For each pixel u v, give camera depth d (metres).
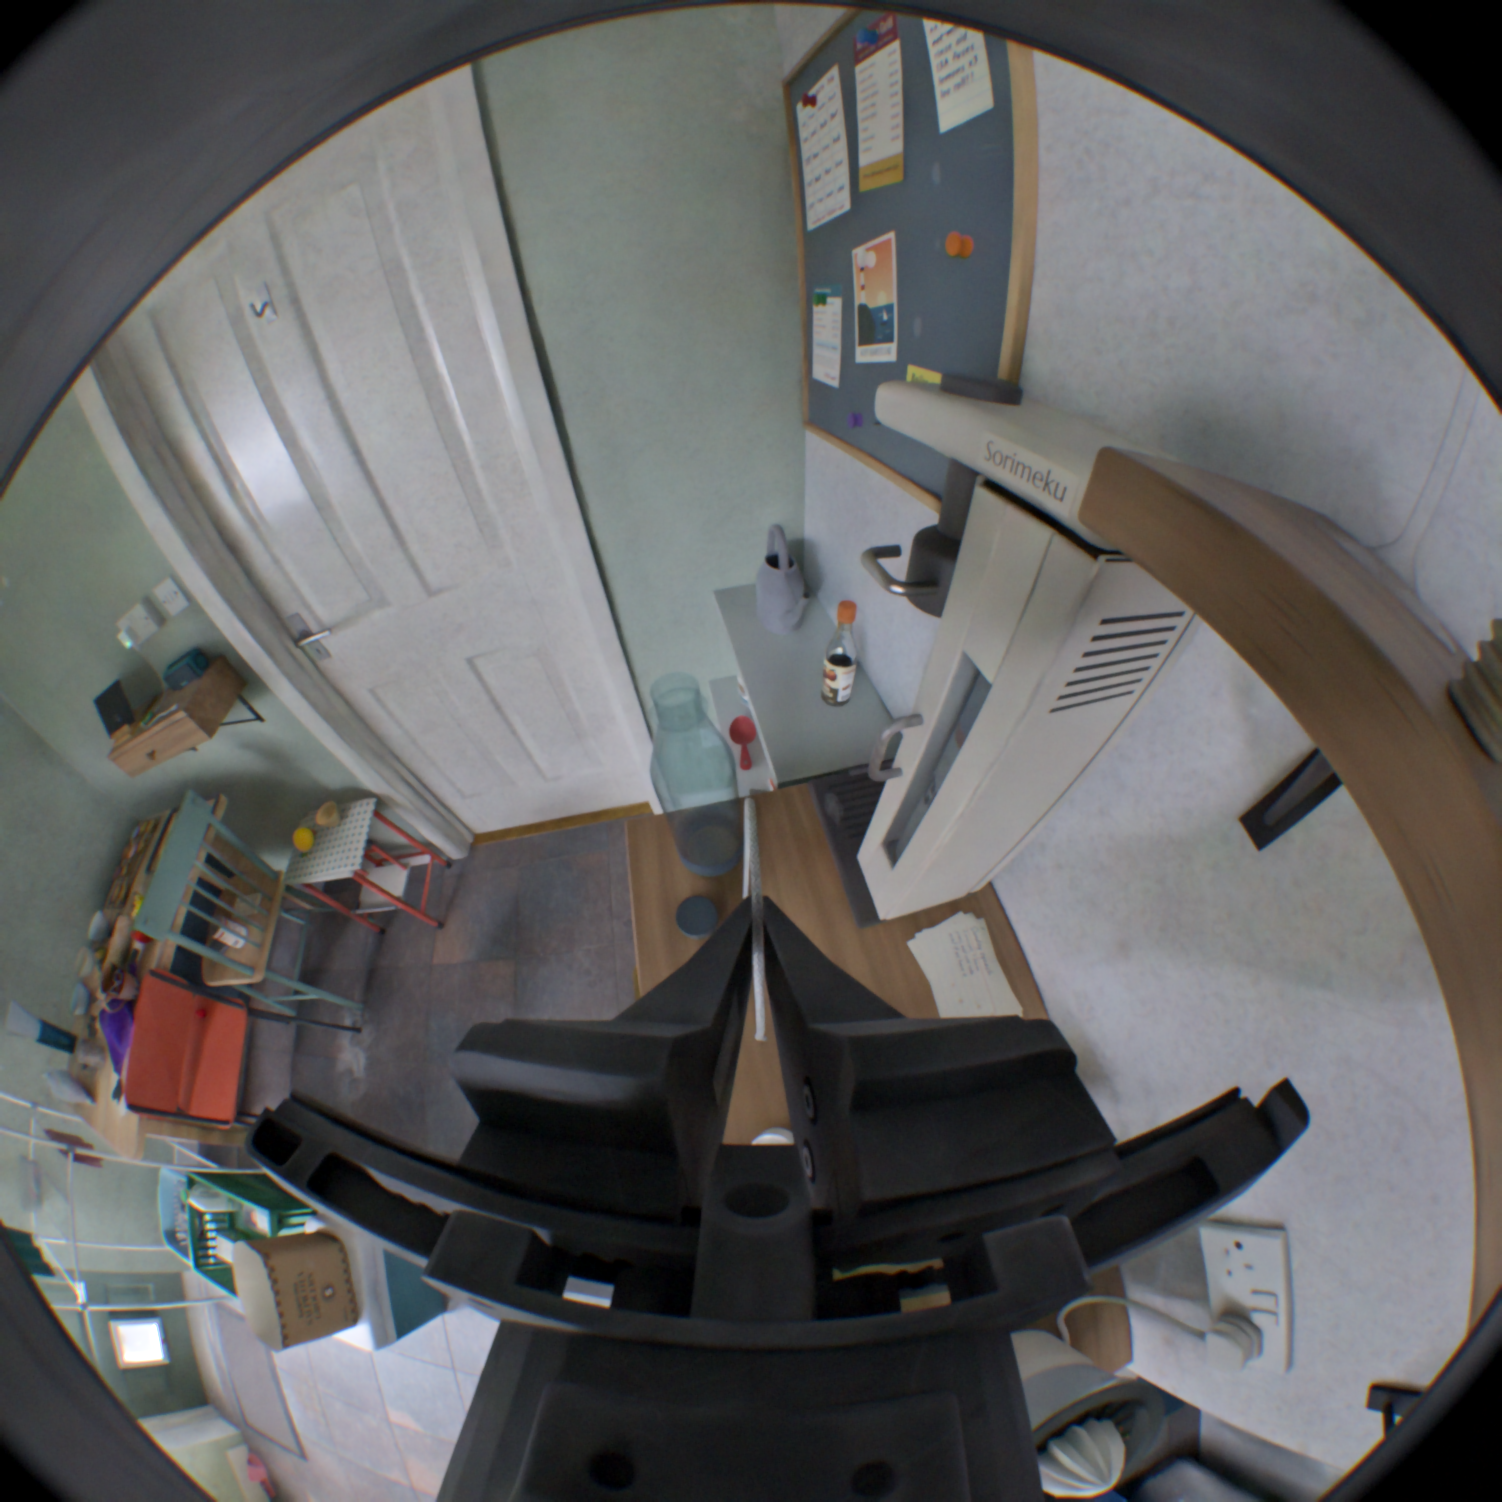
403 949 1.355
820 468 0.674
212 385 0.367
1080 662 0.156
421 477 0.675
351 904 1.482
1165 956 0.214
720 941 0.092
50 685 0.495
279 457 0.537
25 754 0.486
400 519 0.730
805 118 0.220
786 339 0.551
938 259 0.227
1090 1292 0.154
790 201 0.366
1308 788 0.076
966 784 0.236
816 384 0.557
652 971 0.439
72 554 0.350
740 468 0.726
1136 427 0.162
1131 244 0.088
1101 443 0.124
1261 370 0.069
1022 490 0.140
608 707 1.249
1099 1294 0.148
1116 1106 0.239
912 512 0.455
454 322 0.478
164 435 0.372
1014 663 0.175
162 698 0.685
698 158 0.303
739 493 0.765
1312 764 0.069
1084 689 0.172
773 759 0.625
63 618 0.420
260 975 0.866
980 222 0.165
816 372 0.539
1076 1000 0.311
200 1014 0.742
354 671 0.964
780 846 0.514
